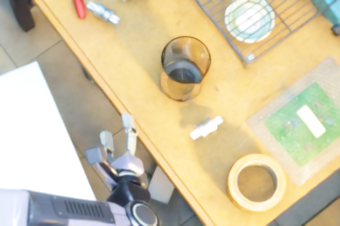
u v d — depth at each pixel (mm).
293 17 1627
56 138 1707
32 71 1738
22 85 1729
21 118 1713
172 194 2389
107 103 2443
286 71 1600
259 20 1558
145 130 1560
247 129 1570
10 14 2493
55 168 1692
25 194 1008
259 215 1532
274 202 1491
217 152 1556
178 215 2375
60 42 2480
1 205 994
